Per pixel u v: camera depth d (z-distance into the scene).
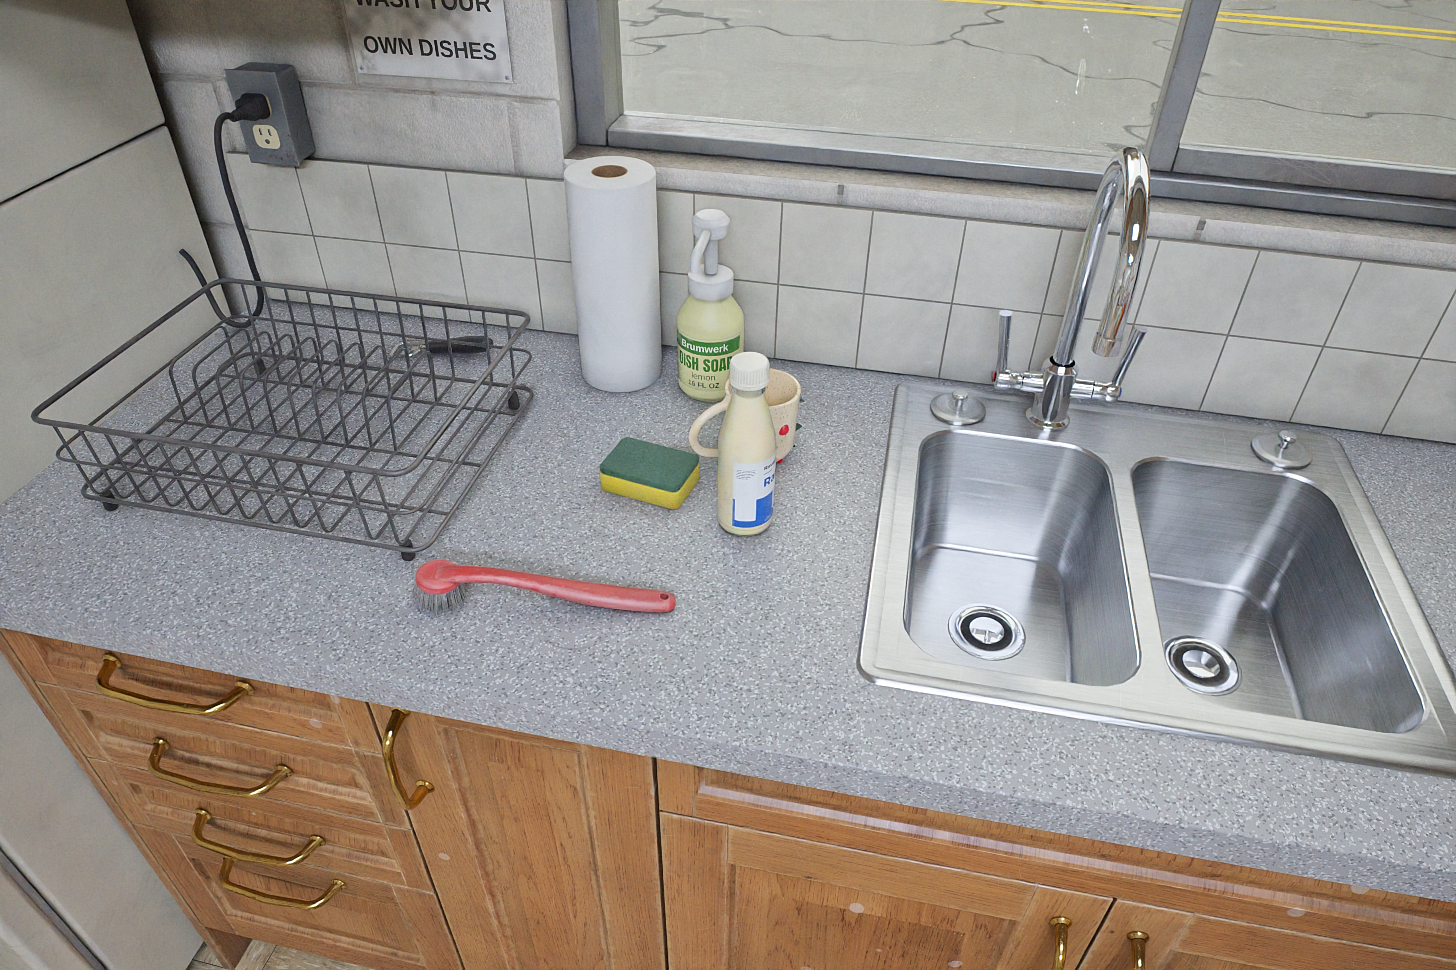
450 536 0.978
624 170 1.079
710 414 1.031
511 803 0.995
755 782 0.880
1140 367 1.158
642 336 1.156
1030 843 0.860
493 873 1.117
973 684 0.831
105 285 1.146
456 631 0.876
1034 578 1.187
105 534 0.973
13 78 0.985
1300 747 0.780
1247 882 0.829
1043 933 0.935
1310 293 1.059
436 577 0.880
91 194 1.106
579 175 1.057
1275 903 0.830
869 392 1.203
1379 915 0.816
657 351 1.193
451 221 1.234
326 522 0.993
